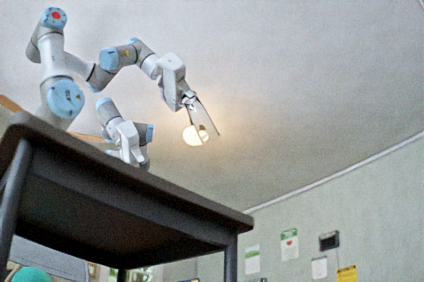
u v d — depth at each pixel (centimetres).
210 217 74.8
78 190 55.7
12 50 270.4
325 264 385.4
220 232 76.3
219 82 304.9
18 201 46.0
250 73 294.5
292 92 311.8
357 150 387.9
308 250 415.0
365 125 347.7
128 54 90.7
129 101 328.9
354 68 281.9
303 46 266.5
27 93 319.8
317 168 423.3
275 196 490.7
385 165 380.3
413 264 296.3
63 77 72.5
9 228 42.9
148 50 95.1
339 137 367.2
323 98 316.4
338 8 233.0
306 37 258.7
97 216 78.5
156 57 94.2
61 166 55.1
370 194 380.8
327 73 289.4
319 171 429.5
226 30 257.6
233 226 79.2
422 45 251.0
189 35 262.5
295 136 368.0
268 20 247.8
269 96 317.6
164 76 90.6
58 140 52.2
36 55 83.6
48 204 75.1
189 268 553.4
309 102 322.0
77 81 306.1
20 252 116.7
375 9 229.1
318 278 383.1
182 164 422.6
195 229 71.4
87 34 260.5
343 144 378.2
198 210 71.7
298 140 374.0
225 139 376.3
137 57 93.8
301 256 418.8
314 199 445.0
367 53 266.4
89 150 56.0
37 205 76.6
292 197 476.4
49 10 76.4
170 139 379.5
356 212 385.7
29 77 300.4
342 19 240.9
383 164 383.1
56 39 76.6
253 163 415.9
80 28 255.0
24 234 87.2
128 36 263.4
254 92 314.0
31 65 287.3
